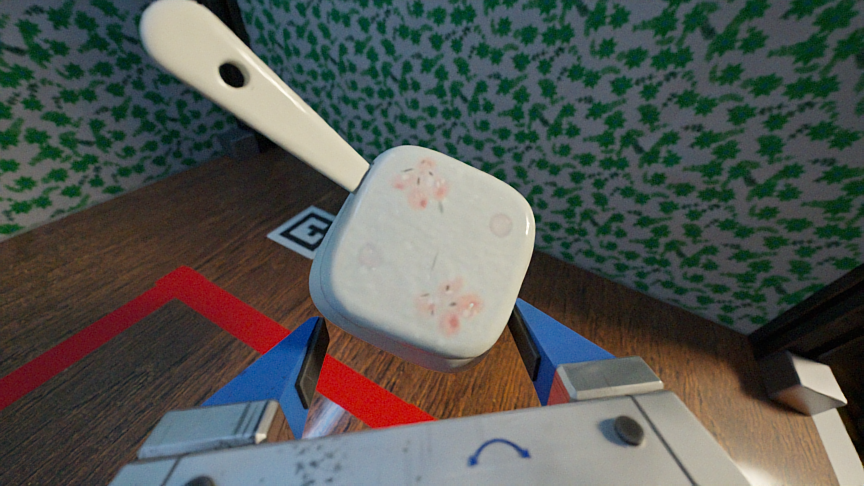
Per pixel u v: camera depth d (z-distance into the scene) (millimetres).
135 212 379
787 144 240
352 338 290
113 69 349
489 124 342
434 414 250
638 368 89
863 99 209
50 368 242
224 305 299
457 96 339
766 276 304
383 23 329
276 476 58
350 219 97
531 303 347
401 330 93
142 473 59
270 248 361
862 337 262
